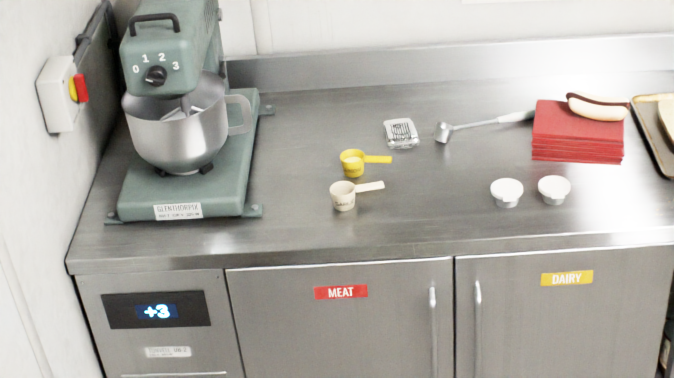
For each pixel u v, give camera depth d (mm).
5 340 1659
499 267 1991
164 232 2045
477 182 2104
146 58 1901
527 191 2063
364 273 2003
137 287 2036
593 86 2399
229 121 2280
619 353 2133
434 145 2235
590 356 2138
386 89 2461
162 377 2183
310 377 2178
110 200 2157
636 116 2272
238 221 2057
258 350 2132
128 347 2137
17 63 1797
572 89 2394
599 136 2092
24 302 1757
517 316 2068
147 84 1935
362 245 1960
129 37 1915
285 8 2390
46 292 1886
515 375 2172
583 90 2387
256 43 2442
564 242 1948
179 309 2064
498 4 2376
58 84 1878
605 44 2404
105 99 2380
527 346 2119
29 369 1761
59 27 2051
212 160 2150
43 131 1926
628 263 1984
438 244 1953
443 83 2464
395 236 1975
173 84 1935
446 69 2452
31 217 1833
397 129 2284
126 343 2130
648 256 1973
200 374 2175
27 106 1842
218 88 2117
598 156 2112
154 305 2057
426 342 2113
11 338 1687
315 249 1964
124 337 2120
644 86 2382
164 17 1893
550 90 2398
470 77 2464
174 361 2159
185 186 2075
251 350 2132
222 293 2041
